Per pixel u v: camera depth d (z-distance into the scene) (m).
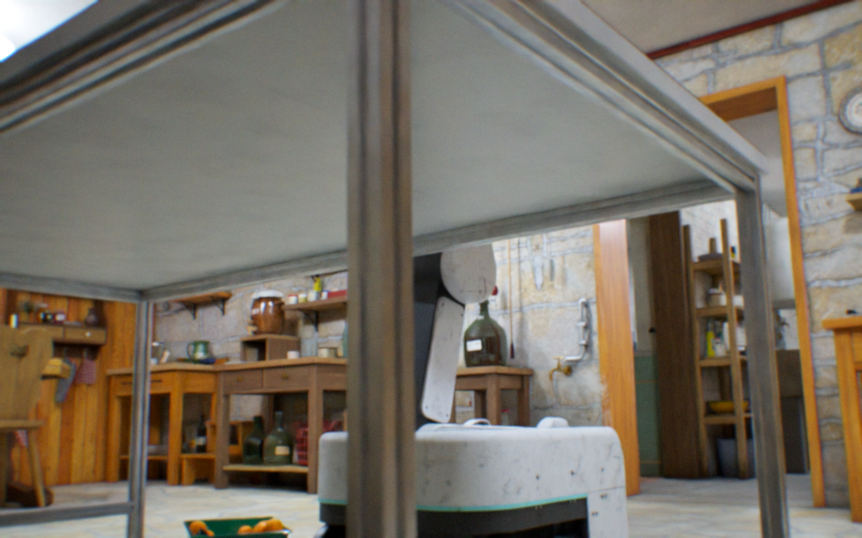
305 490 5.045
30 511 1.858
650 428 5.721
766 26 3.944
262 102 0.923
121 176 1.183
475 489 1.518
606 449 1.837
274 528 2.464
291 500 4.377
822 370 3.610
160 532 3.139
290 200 1.326
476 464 1.527
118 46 0.754
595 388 4.261
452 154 1.115
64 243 1.598
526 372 4.405
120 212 1.378
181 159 1.113
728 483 4.937
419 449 1.570
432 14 0.733
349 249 0.530
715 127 1.055
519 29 0.697
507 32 0.711
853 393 3.050
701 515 3.335
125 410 6.433
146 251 1.685
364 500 0.503
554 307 4.469
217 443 5.285
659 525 3.051
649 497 4.147
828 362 3.598
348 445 0.510
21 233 1.510
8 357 3.960
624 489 1.878
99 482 6.193
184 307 6.520
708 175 1.127
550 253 4.453
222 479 5.232
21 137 1.018
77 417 6.114
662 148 1.108
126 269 1.870
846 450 3.041
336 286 5.507
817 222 3.698
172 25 0.690
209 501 4.416
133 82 0.863
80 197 1.285
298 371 4.906
